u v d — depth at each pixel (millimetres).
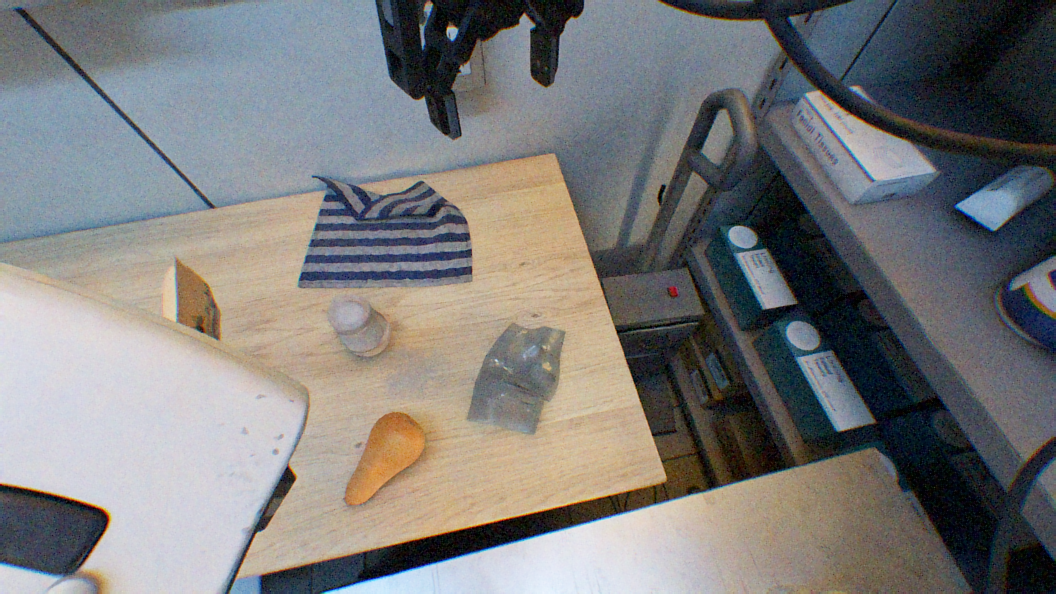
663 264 1316
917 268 616
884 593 547
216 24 538
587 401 580
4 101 565
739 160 570
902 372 855
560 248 707
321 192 783
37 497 63
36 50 524
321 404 586
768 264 990
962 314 578
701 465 1371
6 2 464
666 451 1394
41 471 64
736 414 1241
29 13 492
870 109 180
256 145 693
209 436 76
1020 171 633
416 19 228
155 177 706
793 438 906
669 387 1499
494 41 625
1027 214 659
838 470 620
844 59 781
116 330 71
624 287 1013
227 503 77
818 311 1025
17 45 515
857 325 924
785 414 932
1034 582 773
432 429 566
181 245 729
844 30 728
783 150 757
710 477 1296
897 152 657
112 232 747
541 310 651
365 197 750
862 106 181
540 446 552
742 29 688
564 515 1309
